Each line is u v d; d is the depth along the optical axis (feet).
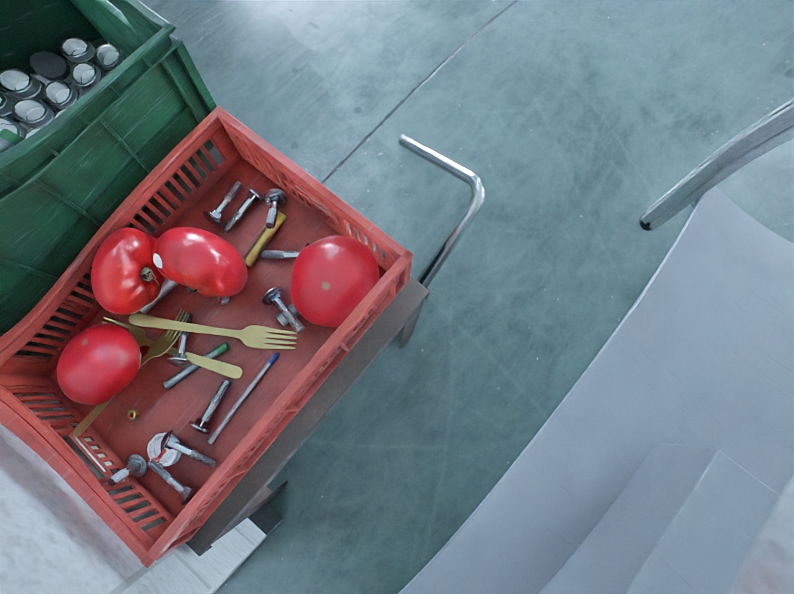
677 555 1.614
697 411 2.287
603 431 2.266
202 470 1.651
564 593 1.878
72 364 1.447
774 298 2.454
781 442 2.250
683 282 2.471
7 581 1.180
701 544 1.626
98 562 1.312
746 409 2.288
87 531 1.370
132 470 1.562
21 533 1.262
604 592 1.671
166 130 1.714
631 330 2.399
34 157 1.282
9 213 1.335
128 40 1.773
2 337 1.446
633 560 1.670
